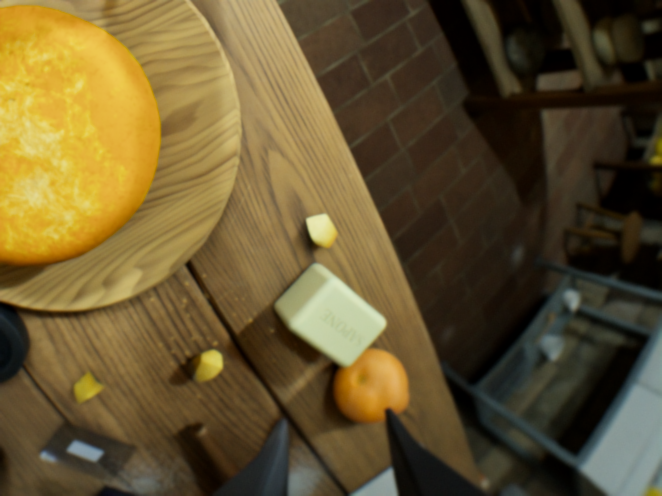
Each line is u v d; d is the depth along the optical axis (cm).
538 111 139.2
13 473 17.2
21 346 19.7
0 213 15.7
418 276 112.1
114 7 25.8
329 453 22.0
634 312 76.6
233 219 26.3
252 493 5.9
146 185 18.3
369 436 22.9
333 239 25.6
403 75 127.9
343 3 129.2
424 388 24.9
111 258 22.0
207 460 20.5
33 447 18.5
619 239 98.2
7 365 19.1
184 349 23.2
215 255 25.5
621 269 98.8
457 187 122.6
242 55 29.2
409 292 27.1
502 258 119.9
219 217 24.2
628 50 66.6
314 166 28.2
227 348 23.8
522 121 135.8
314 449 22.1
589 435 50.7
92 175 17.0
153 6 26.3
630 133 156.5
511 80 109.6
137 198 17.9
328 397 23.6
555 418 64.5
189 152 24.5
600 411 55.0
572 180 136.6
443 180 122.2
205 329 23.9
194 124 25.0
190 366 22.1
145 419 21.0
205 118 25.2
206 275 25.0
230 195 26.7
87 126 17.5
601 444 38.2
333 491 20.6
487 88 134.9
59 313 22.4
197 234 23.4
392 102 124.8
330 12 127.5
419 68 129.8
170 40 26.0
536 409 72.9
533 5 120.3
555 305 97.1
